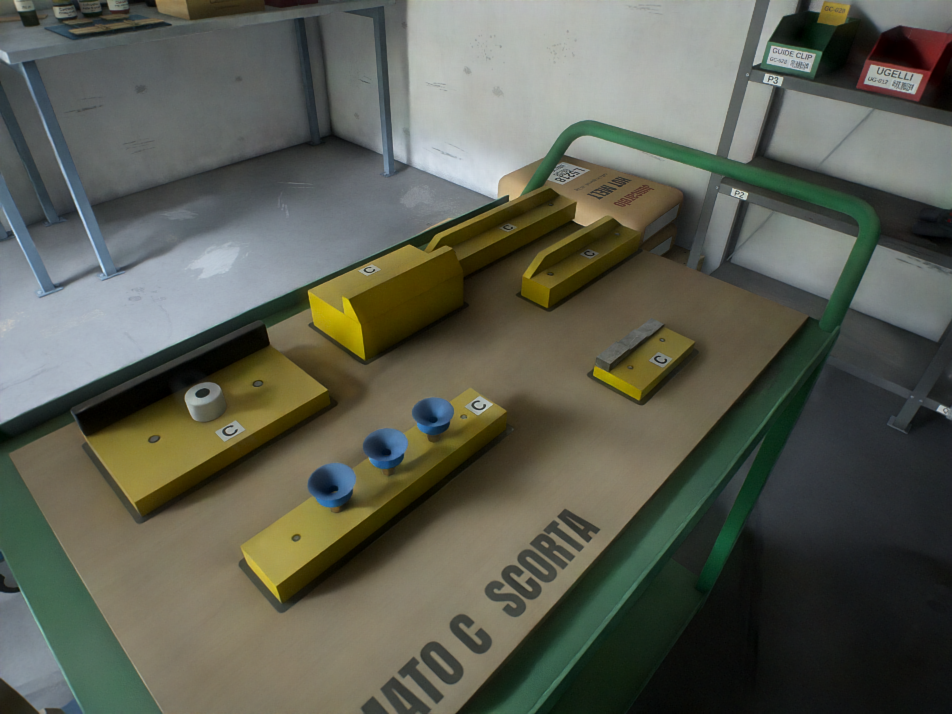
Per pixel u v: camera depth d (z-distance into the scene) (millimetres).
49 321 2137
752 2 1846
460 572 476
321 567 469
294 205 2917
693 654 1253
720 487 559
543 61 2461
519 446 583
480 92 2764
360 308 651
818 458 1692
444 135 3053
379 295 666
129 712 399
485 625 443
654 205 2068
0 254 2510
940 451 1720
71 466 551
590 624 457
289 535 471
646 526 527
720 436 615
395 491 507
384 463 499
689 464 585
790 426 853
